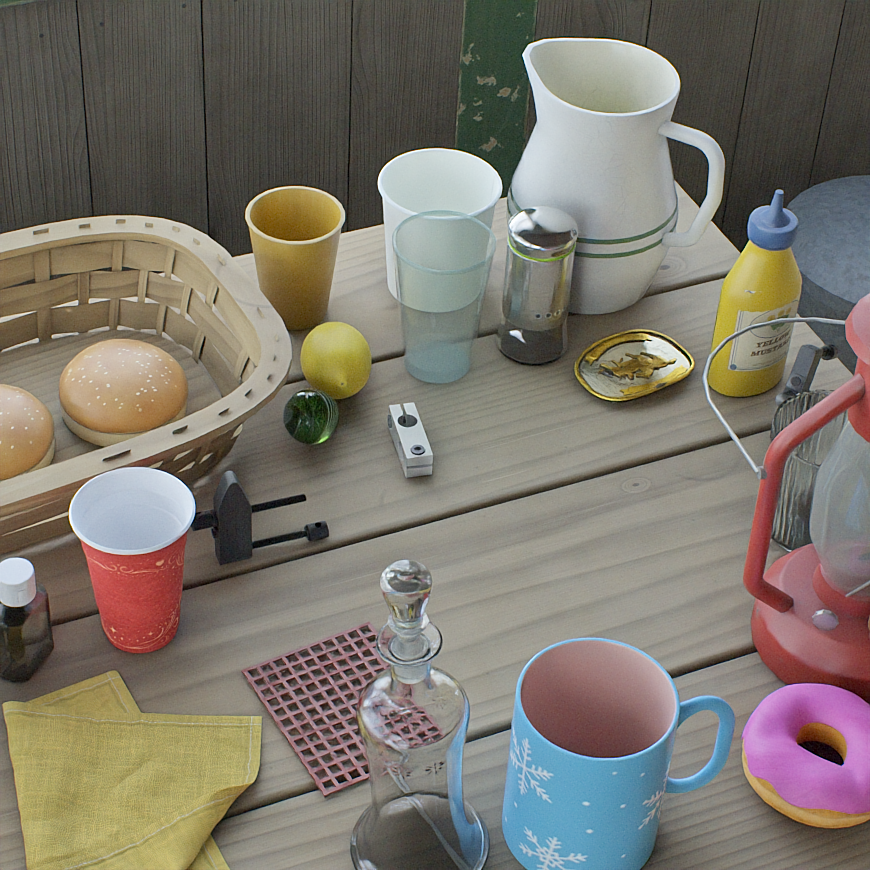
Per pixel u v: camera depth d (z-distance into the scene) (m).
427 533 1.473
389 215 1.622
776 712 1.311
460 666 1.379
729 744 1.258
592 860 1.227
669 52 2.388
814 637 1.352
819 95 2.531
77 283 1.605
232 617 1.403
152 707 1.340
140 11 2.066
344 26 2.179
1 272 1.576
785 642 1.363
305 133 2.246
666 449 1.552
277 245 1.571
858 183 2.510
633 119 1.546
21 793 1.271
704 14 2.373
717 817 1.293
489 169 1.646
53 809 1.262
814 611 1.362
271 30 2.144
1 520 1.457
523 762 1.205
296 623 1.402
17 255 1.570
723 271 1.724
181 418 1.531
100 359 1.520
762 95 2.492
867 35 2.500
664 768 1.205
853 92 2.552
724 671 1.386
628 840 1.224
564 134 1.569
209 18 2.104
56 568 1.430
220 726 1.329
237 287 1.541
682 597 1.437
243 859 1.253
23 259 1.582
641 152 1.577
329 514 1.483
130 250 1.603
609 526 1.487
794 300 1.558
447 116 2.312
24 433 1.465
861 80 2.545
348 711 1.345
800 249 2.422
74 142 2.132
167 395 1.508
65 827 1.257
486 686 1.367
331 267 1.611
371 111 2.264
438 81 2.276
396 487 1.507
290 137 2.241
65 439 1.524
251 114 2.201
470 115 2.325
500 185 1.628
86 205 2.188
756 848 1.277
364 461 1.527
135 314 1.619
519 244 1.549
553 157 1.590
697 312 1.680
